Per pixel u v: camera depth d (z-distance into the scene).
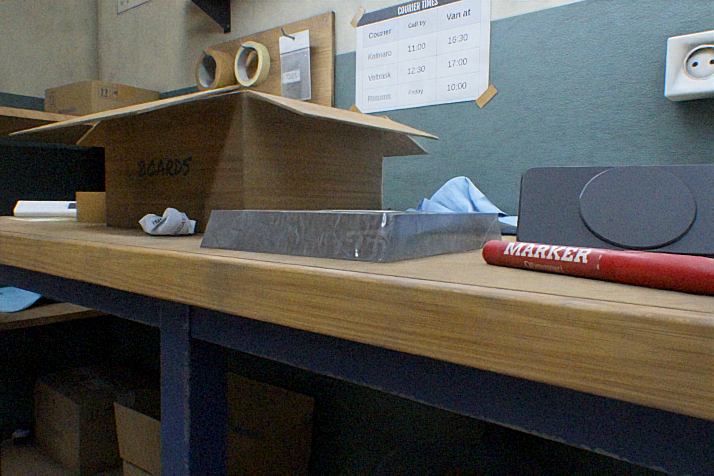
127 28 1.722
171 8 1.564
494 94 0.947
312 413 1.155
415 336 0.251
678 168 0.360
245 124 0.569
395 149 0.850
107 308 0.512
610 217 0.351
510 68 0.929
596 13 0.838
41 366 1.759
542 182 0.383
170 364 0.440
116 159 0.738
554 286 0.243
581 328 0.204
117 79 1.775
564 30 0.870
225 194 0.590
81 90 1.462
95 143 0.824
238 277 0.332
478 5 0.960
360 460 1.177
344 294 0.278
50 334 1.775
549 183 0.381
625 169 0.368
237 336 0.390
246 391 1.281
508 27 0.928
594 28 0.841
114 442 1.491
